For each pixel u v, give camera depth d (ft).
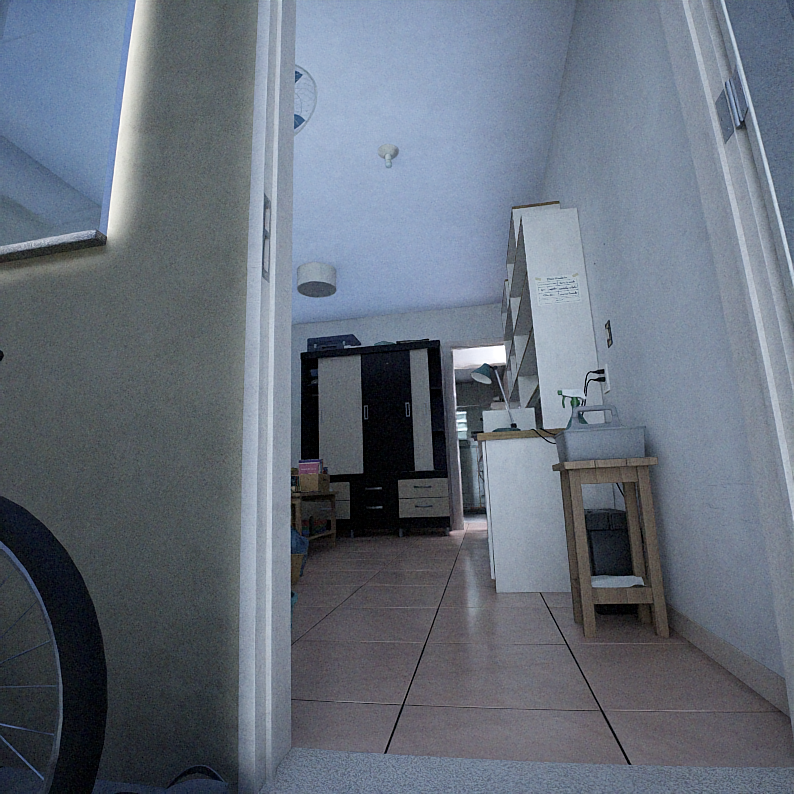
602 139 6.049
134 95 3.475
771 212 2.321
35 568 1.691
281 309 3.245
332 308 17.913
